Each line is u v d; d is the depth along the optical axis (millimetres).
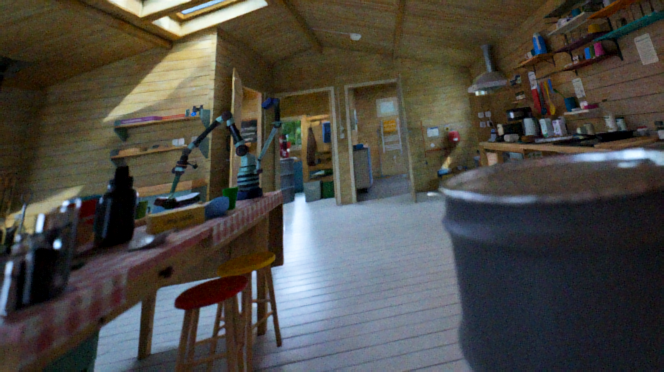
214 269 2309
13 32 3136
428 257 2985
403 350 1749
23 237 1378
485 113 4740
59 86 4195
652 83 2355
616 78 2706
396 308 2185
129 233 1413
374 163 9555
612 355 544
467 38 5246
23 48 3389
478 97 4824
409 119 6699
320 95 10063
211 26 4503
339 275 2872
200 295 1581
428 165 6447
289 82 6777
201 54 4439
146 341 2051
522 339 612
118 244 1380
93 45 3827
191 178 3964
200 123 4165
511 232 650
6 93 3836
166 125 4132
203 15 4509
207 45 4482
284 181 7358
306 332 2056
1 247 1361
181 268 1333
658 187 598
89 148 3995
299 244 3991
